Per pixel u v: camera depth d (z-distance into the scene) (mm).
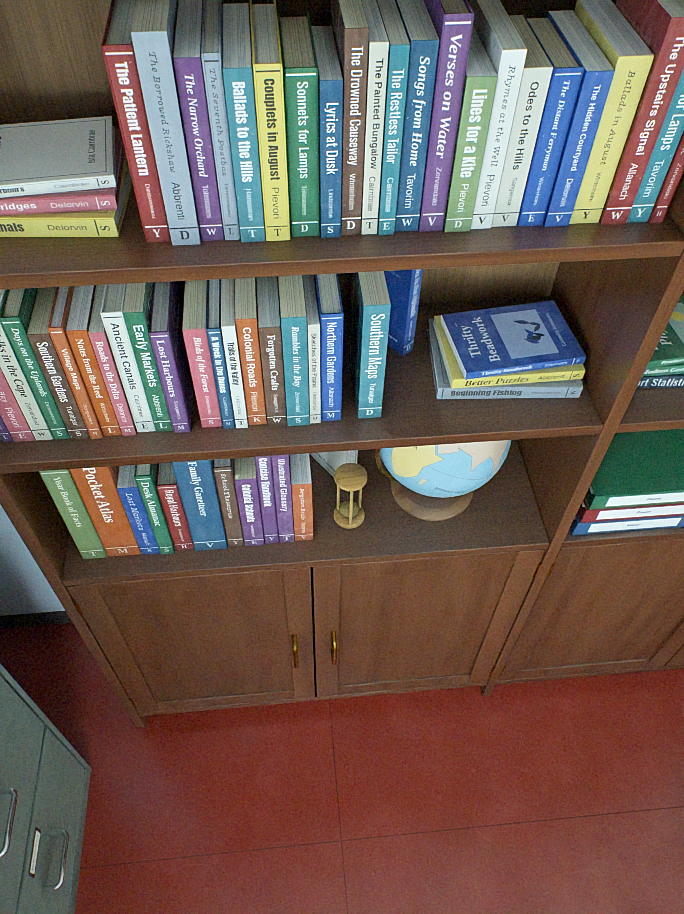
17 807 1309
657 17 684
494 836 1687
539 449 1330
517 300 1223
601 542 1321
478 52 716
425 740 1817
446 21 649
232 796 1732
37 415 986
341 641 1564
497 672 1764
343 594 1399
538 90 708
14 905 1271
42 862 1412
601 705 1876
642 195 805
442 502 1333
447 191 781
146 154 721
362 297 904
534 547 1312
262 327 903
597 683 1912
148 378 954
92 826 1689
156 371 946
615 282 989
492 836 1687
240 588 1342
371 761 1784
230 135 706
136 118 692
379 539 1307
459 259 801
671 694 1897
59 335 878
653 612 1597
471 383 1059
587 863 1656
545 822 1706
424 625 1541
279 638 1524
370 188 769
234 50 679
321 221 791
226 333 903
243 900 1603
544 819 1710
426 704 1872
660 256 825
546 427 1052
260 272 790
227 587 1323
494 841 1680
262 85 673
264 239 800
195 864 1644
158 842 1671
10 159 793
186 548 1286
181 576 1275
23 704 1366
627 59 691
